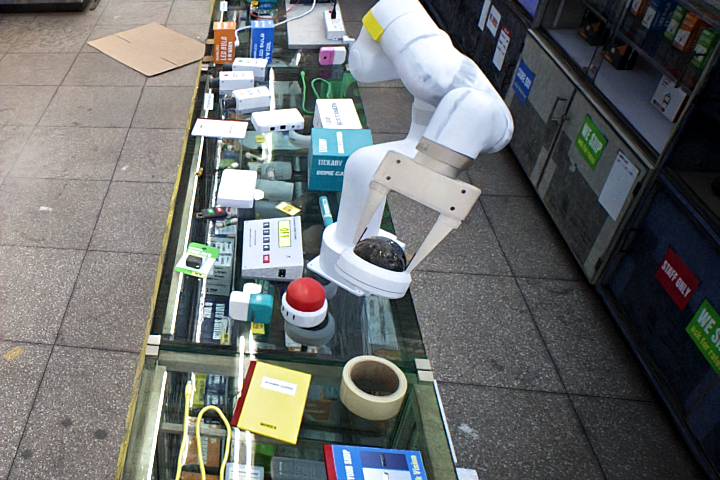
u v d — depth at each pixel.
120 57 4.775
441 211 0.928
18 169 3.613
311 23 2.393
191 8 5.532
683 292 1.975
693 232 1.948
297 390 1.087
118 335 2.525
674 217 2.037
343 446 0.987
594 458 1.947
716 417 1.792
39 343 2.527
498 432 2.044
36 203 3.322
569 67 2.712
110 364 2.409
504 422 2.071
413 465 0.952
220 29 2.139
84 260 2.915
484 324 2.408
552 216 2.746
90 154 3.678
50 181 3.482
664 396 2.003
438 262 2.702
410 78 0.943
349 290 1.270
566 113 2.677
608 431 2.014
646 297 2.152
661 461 1.921
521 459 1.964
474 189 0.891
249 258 1.331
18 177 3.544
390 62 1.062
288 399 1.074
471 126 0.868
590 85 2.546
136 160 3.580
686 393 1.938
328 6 2.522
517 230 2.823
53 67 4.750
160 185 3.357
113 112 4.077
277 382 1.104
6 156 3.743
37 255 2.974
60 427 2.203
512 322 2.404
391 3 0.991
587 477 1.901
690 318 1.940
